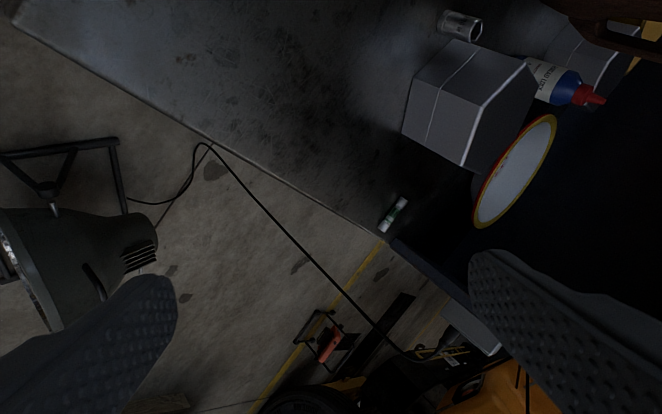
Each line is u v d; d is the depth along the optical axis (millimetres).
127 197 1147
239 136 281
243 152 292
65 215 848
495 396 2070
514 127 404
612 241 656
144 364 107
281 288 2049
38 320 1204
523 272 104
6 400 65
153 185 1205
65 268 783
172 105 235
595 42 415
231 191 1435
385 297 3196
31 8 169
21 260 724
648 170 659
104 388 87
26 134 909
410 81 378
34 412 66
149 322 111
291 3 249
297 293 2191
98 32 189
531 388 2403
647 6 334
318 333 2705
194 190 1321
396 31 326
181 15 210
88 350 82
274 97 282
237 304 1866
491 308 116
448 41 382
